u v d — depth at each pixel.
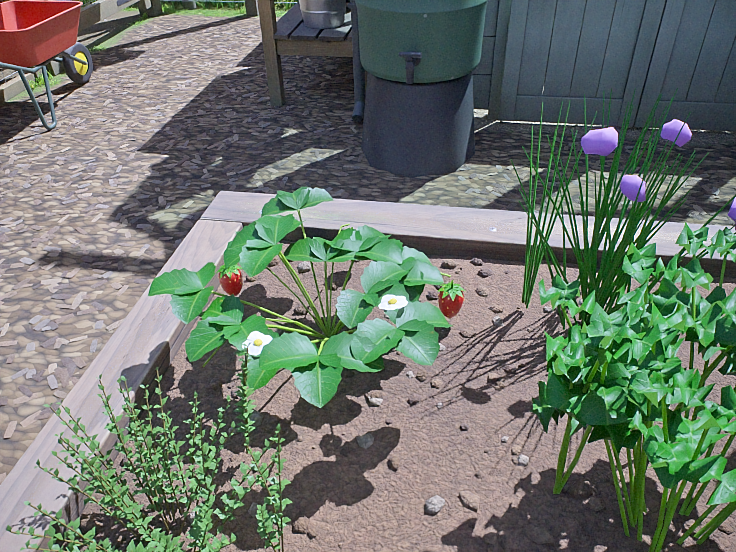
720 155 1.961
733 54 1.930
